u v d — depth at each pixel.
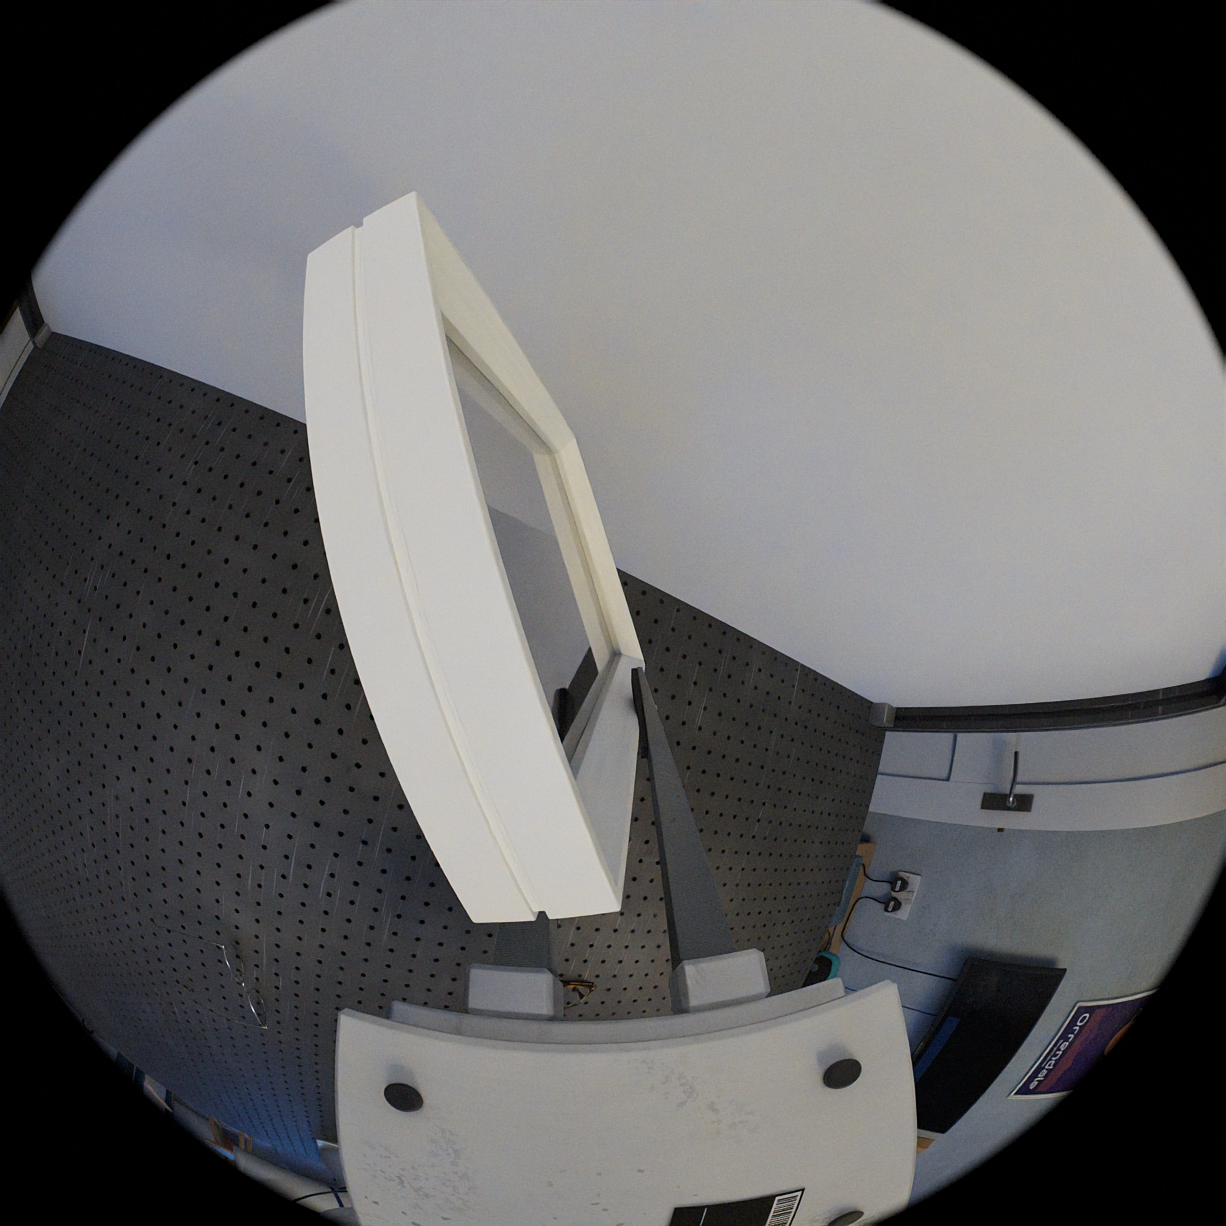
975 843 0.790
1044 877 0.532
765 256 0.132
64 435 0.173
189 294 0.165
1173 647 0.147
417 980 0.336
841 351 0.163
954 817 0.766
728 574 0.433
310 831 0.325
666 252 0.146
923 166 0.057
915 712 0.654
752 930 0.539
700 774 0.525
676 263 0.150
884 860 1.034
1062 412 0.112
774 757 0.584
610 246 0.149
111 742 0.219
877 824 1.119
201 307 0.185
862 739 0.690
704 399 0.229
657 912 0.475
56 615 0.183
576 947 0.423
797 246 0.121
